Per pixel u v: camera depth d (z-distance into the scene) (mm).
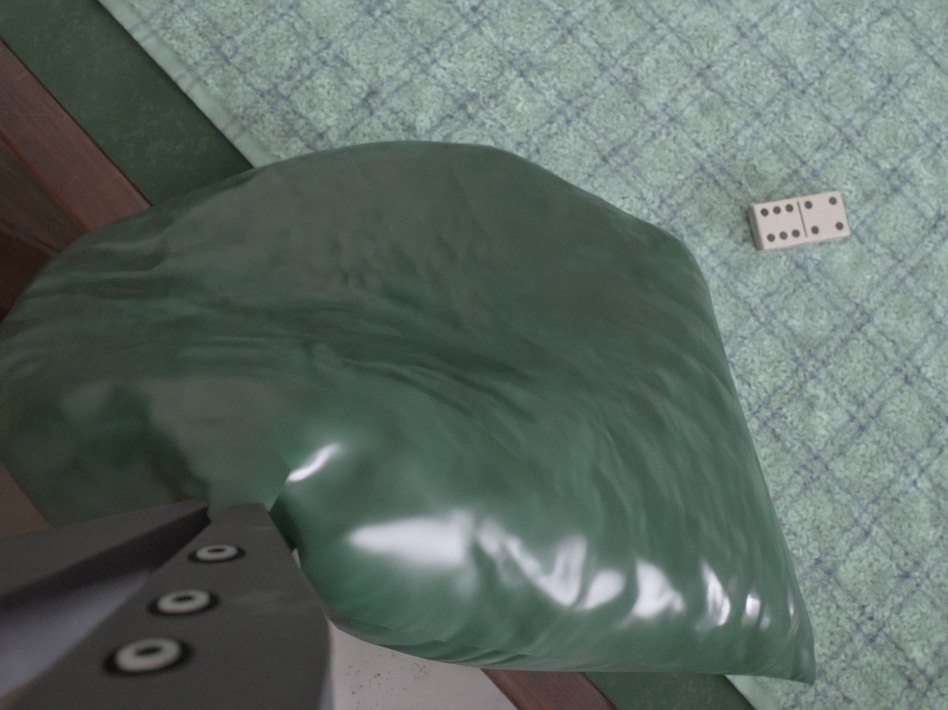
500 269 250
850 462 347
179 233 266
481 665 162
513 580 136
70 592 70
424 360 172
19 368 145
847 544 341
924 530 345
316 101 354
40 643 66
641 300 246
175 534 91
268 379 121
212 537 82
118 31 357
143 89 354
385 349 174
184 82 352
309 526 112
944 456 350
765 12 376
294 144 351
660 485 178
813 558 340
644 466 178
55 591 67
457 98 359
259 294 225
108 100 352
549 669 172
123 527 85
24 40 354
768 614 201
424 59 361
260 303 213
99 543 77
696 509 184
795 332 354
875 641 336
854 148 368
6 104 349
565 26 368
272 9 359
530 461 148
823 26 377
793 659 226
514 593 137
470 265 251
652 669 190
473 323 221
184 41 354
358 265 247
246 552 75
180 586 64
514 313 231
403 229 262
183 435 109
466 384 163
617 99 364
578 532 147
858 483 346
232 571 69
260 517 92
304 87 355
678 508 178
